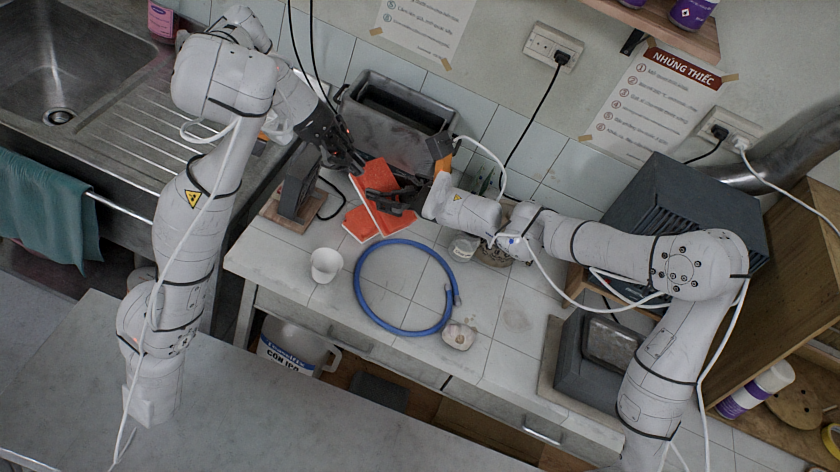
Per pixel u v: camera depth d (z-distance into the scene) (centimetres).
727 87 136.1
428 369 139.8
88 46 169.6
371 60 158.2
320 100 107.0
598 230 91.2
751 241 123.6
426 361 130.9
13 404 106.0
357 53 158.1
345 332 140.1
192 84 65.3
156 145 140.9
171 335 88.8
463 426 191.6
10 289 192.6
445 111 152.1
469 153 167.8
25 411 105.9
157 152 139.6
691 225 124.7
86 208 135.2
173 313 86.2
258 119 69.5
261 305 143.1
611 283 139.0
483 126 161.0
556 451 196.2
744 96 136.3
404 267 141.9
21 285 194.6
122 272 186.2
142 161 136.4
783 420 144.0
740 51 130.5
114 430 108.4
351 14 151.7
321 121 106.6
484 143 164.3
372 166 123.1
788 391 150.3
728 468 133.2
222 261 145.4
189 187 75.5
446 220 111.8
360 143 147.4
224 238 134.0
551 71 145.9
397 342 129.6
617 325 138.1
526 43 140.1
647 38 123.7
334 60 161.5
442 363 129.7
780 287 133.0
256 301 142.7
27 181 129.8
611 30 135.6
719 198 131.5
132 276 177.9
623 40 136.2
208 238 79.5
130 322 89.7
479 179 172.5
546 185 167.3
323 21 155.2
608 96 145.7
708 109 140.4
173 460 108.2
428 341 130.4
